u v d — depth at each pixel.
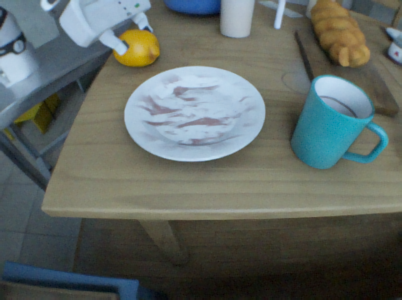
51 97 1.323
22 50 0.516
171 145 0.271
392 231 1.024
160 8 0.578
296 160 0.290
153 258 0.933
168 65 0.393
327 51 0.413
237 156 0.289
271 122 0.323
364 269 0.925
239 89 0.333
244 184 0.268
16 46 0.488
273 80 0.380
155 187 0.262
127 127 0.279
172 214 0.253
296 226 1.031
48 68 0.595
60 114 1.368
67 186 0.257
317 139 0.244
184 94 0.341
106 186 0.260
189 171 0.275
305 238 1.002
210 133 0.301
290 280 0.905
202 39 0.455
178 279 0.895
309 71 0.393
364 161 0.253
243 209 0.253
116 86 0.359
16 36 0.474
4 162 1.151
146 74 0.377
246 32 0.460
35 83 0.553
